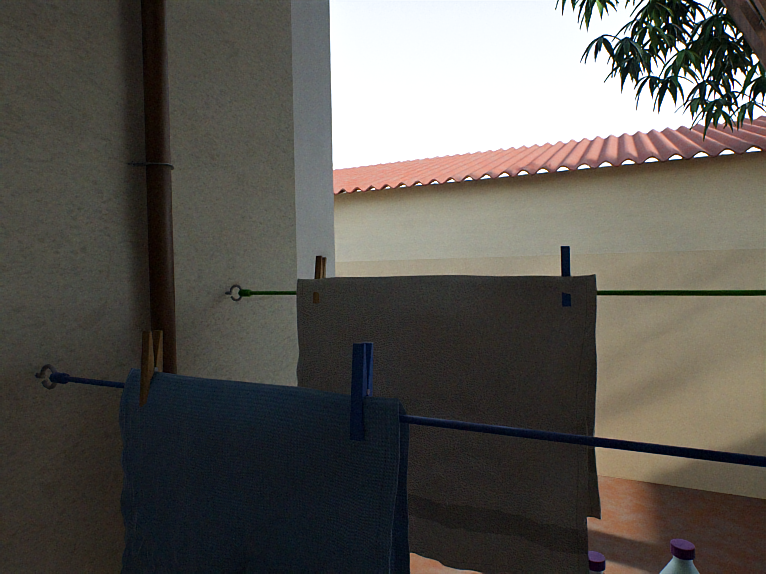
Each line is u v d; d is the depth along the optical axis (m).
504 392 0.625
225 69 0.830
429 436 0.665
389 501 0.363
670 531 3.681
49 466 0.571
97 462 0.623
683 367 4.392
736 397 4.231
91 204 0.618
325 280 0.731
